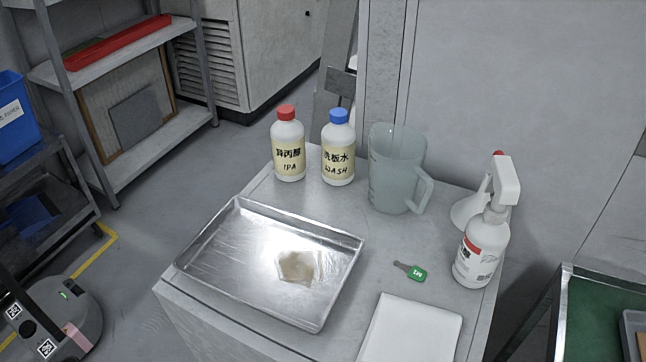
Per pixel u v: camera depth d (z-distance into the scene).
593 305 0.584
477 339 0.458
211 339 0.520
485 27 0.553
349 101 0.853
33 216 1.482
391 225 0.625
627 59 0.476
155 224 1.761
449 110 0.656
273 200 0.668
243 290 0.518
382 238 0.602
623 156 0.550
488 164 0.678
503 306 0.863
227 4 1.999
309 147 0.794
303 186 0.699
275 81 2.521
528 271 0.770
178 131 2.196
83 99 1.698
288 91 2.827
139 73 2.000
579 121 0.559
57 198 1.592
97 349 1.217
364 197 0.678
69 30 1.749
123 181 1.832
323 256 0.571
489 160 0.672
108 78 1.824
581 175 0.604
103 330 1.286
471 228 0.483
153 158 1.997
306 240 0.596
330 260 0.565
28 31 1.534
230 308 0.494
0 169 1.207
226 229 0.609
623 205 0.592
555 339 0.523
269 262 0.560
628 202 0.584
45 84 1.478
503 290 0.833
